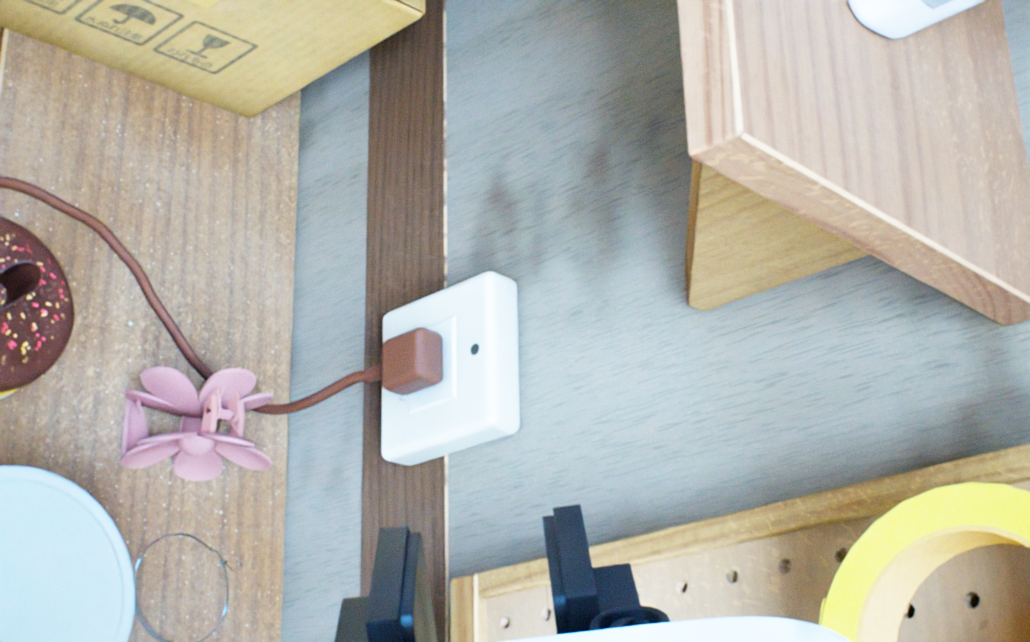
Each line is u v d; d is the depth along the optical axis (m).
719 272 0.641
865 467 0.607
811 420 0.631
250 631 0.821
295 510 0.864
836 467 0.616
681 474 0.672
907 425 0.598
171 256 0.852
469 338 0.757
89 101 0.840
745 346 0.665
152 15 0.806
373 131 0.904
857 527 0.562
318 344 0.889
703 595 0.603
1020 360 0.571
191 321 0.850
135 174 0.850
